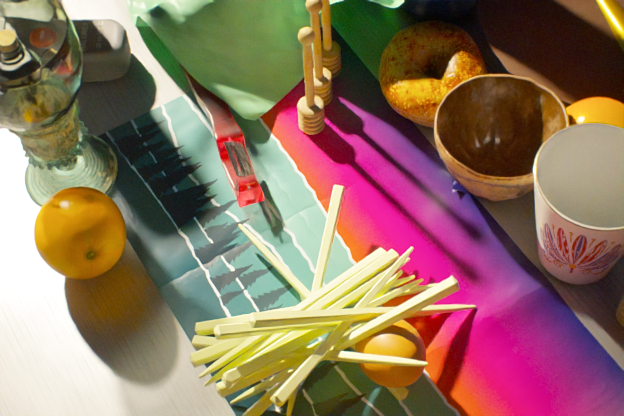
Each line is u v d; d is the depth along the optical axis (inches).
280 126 34.82
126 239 32.89
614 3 35.56
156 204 33.44
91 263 30.56
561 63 34.58
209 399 30.11
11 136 35.06
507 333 30.73
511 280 31.58
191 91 35.67
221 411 29.92
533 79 34.17
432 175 33.63
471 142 33.68
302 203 33.21
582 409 29.52
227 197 33.48
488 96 33.14
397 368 28.18
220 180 33.82
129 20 37.46
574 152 30.33
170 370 30.61
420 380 30.03
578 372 30.08
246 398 29.79
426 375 30.10
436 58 34.97
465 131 33.47
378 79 35.73
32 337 31.30
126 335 31.22
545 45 34.95
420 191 33.35
